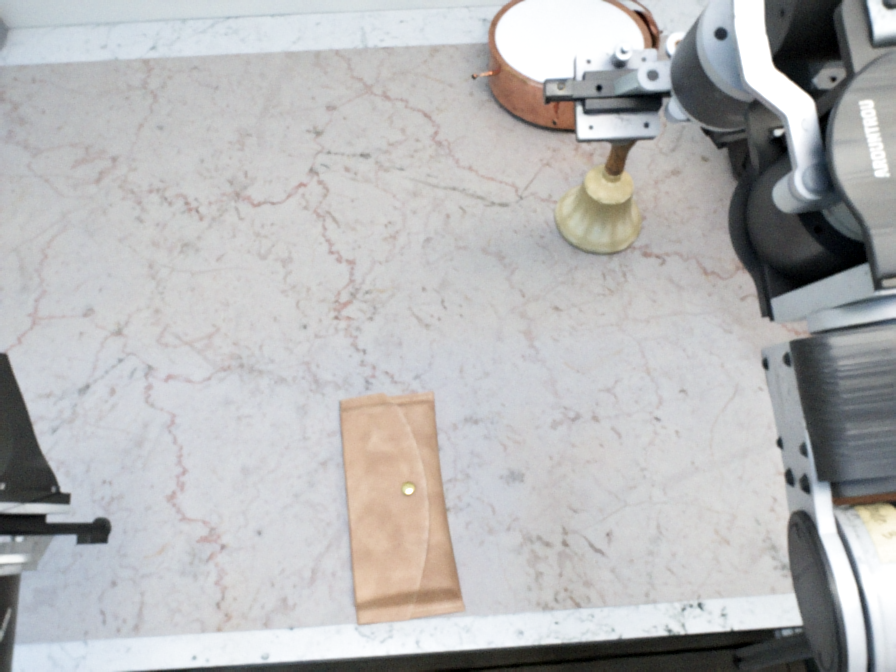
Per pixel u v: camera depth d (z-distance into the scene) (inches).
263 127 30.20
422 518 21.87
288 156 29.47
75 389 24.72
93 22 33.22
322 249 27.37
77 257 27.21
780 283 11.68
